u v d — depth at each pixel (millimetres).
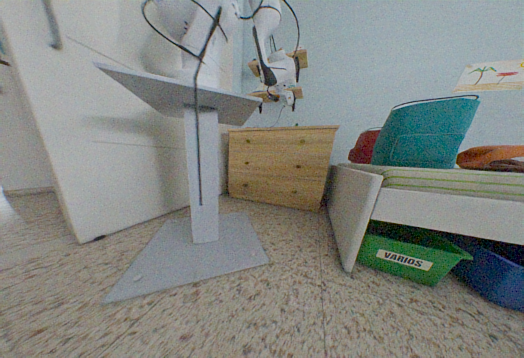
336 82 1064
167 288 364
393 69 931
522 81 755
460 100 378
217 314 311
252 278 408
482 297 385
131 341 260
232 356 247
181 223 692
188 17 364
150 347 253
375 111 1016
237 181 1105
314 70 1099
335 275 434
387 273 450
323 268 460
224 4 337
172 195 817
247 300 345
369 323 309
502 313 345
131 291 344
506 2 720
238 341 268
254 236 610
